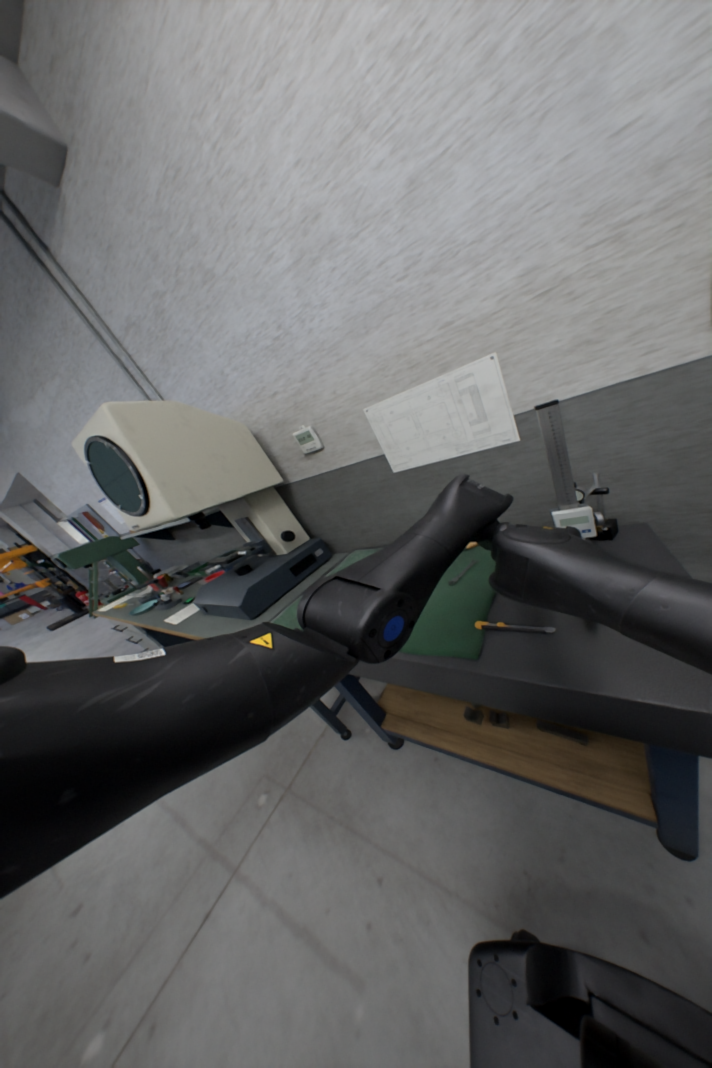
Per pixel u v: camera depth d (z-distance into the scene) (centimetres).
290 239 76.5
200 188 78.0
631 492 78.9
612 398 68.9
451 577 81.3
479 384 78.2
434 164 58.6
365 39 53.1
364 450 106.2
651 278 55.9
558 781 75.2
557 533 31.7
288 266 80.5
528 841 79.1
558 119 49.9
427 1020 59.7
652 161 48.6
